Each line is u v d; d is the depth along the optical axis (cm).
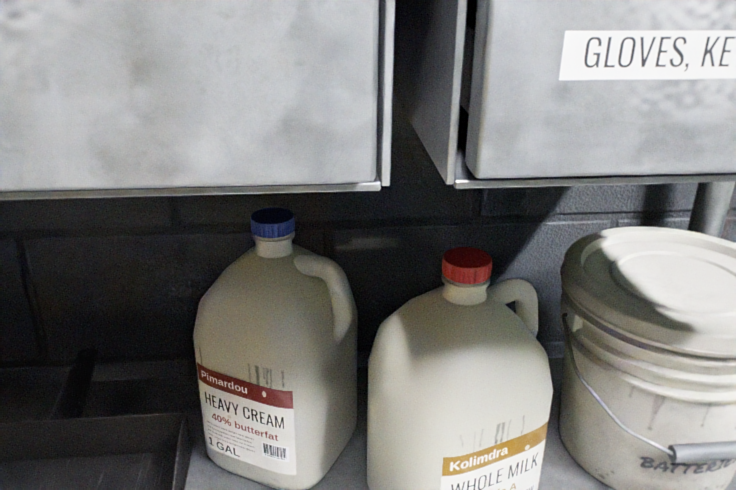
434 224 94.3
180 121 25.3
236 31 24.2
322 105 25.6
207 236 91.6
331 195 90.9
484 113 26.4
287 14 24.1
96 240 90.2
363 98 25.7
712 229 89.3
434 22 30.4
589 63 25.9
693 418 68.5
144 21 23.7
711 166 28.4
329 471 78.8
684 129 27.5
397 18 41.4
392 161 89.7
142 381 93.6
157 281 93.7
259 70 24.8
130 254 91.6
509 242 96.7
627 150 27.7
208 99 25.1
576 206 95.3
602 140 27.4
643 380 68.5
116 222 89.4
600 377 72.4
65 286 92.6
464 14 26.2
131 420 78.4
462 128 36.4
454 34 26.7
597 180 29.8
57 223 88.7
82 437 78.7
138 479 76.8
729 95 27.1
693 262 78.3
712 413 68.2
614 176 29.9
